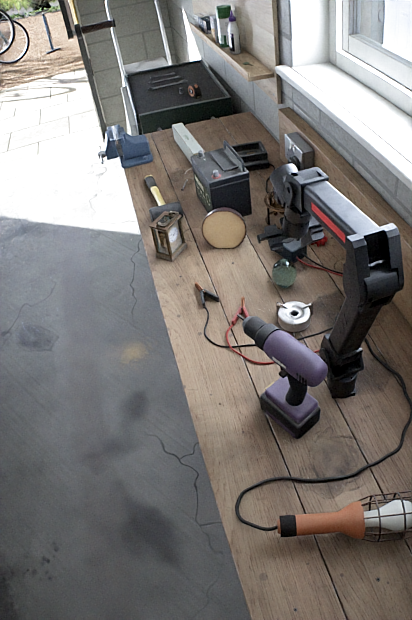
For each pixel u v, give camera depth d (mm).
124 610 1596
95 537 1802
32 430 2184
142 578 1674
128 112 2394
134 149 1910
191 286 1379
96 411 2222
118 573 1694
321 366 858
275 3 1498
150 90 2452
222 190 1491
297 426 977
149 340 2491
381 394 1059
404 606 749
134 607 1601
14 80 6083
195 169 1583
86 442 2112
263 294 1323
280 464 976
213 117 2274
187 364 1187
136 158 1930
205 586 1632
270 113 1927
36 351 2529
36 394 2329
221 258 1449
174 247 1466
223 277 1390
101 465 2024
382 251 787
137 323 2585
